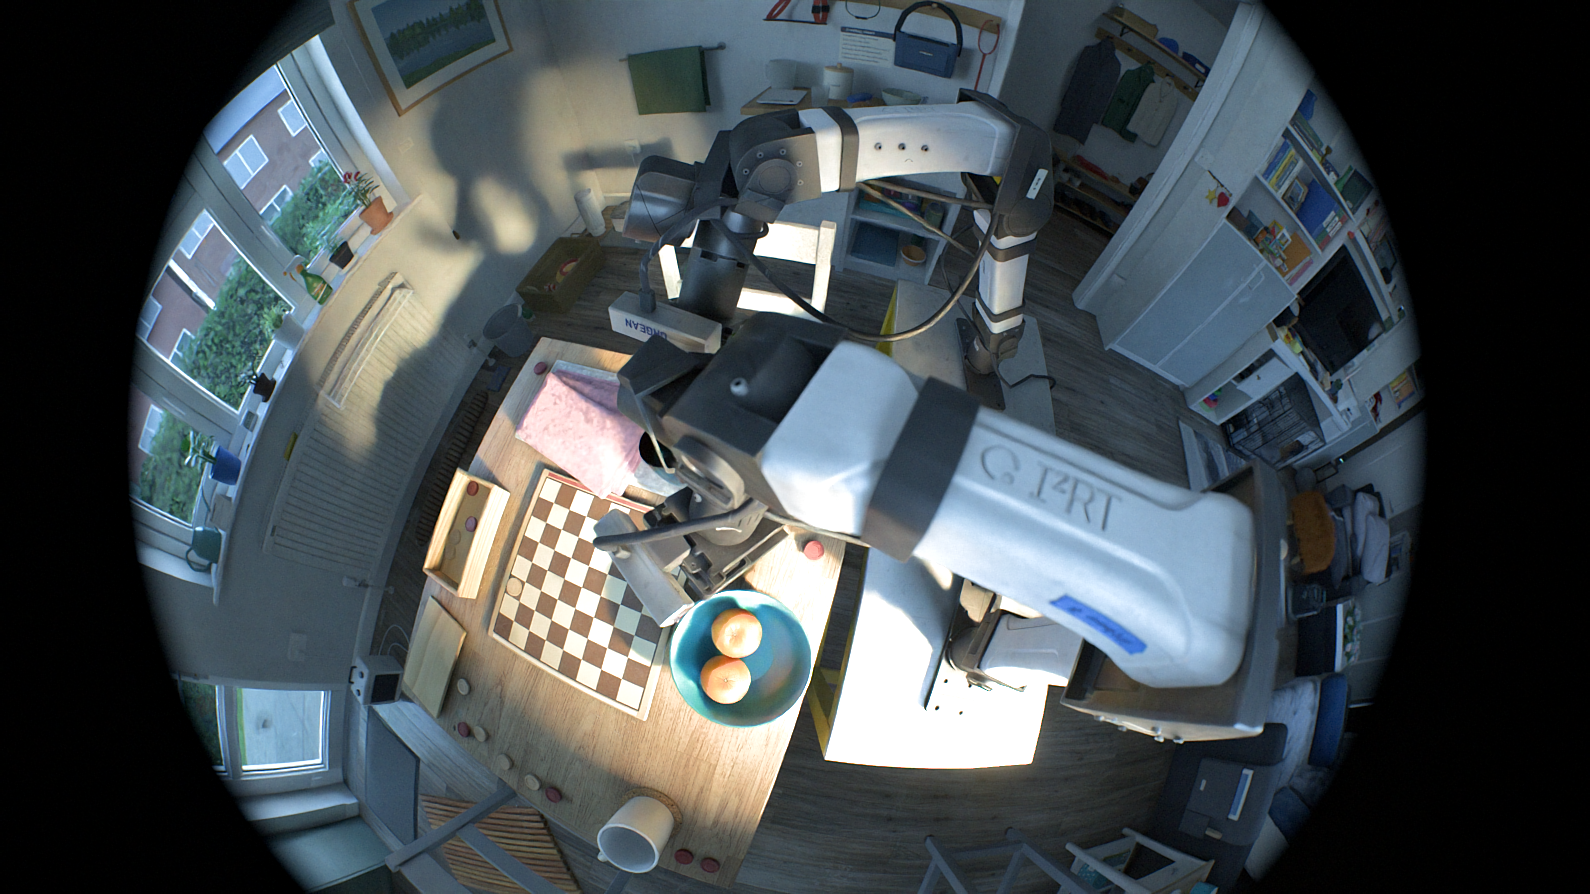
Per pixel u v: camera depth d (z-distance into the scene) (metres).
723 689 0.372
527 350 1.601
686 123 1.506
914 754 0.370
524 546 0.496
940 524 0.102
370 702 0.704
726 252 0.290
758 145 0.208
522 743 0.373
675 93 1.277
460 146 0.952
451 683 0.398
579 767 0.368
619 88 1.324
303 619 0.599
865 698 0.409
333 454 0.752
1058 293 1.762
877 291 1.701
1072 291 1.781
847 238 1.563
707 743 0.398
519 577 0.475
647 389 0.193
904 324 0.651
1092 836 0.617
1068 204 2.085
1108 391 1.482
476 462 0.565
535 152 1.377
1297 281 0.504
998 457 0.100
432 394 1.217
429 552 0.450
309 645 0.599
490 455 0.571
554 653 0.431
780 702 0.393
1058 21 1.019
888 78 1.083
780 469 0.123
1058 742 0.864
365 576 0.913
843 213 1.426
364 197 0.662
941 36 0.832
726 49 1.101
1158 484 0.080
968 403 0.112
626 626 0.454
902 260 1.680
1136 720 0.074
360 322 0.779
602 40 1.052
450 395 1.324
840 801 0.858
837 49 1.019
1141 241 1.169
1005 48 0.761
